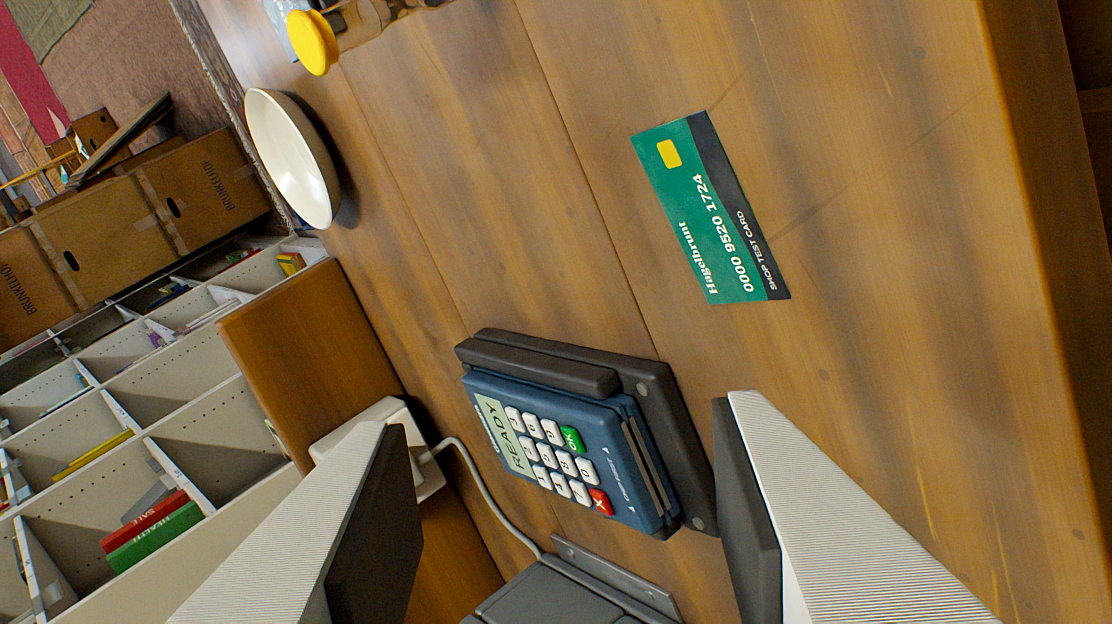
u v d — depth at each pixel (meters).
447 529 0.938
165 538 1.932
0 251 3.788
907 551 0.077
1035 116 0.287
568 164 0.478
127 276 4.050
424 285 0.721
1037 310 0.305
